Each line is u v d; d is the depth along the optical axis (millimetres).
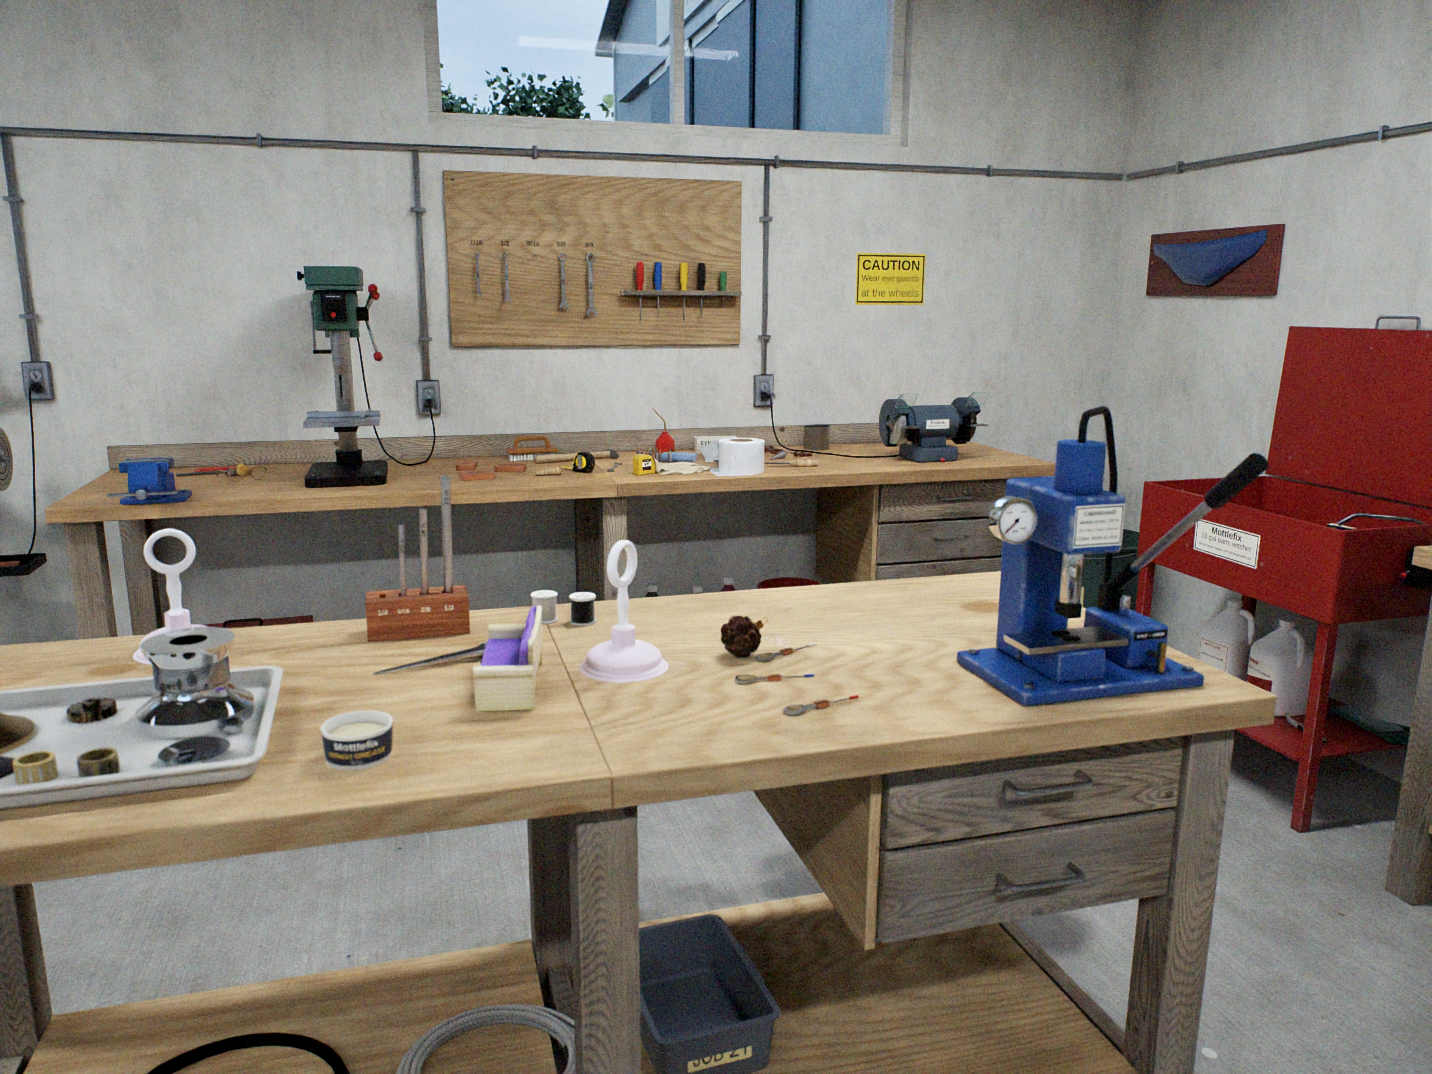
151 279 3464
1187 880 1638
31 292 3379
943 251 4213
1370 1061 2082
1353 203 3332
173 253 3466
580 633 1832
